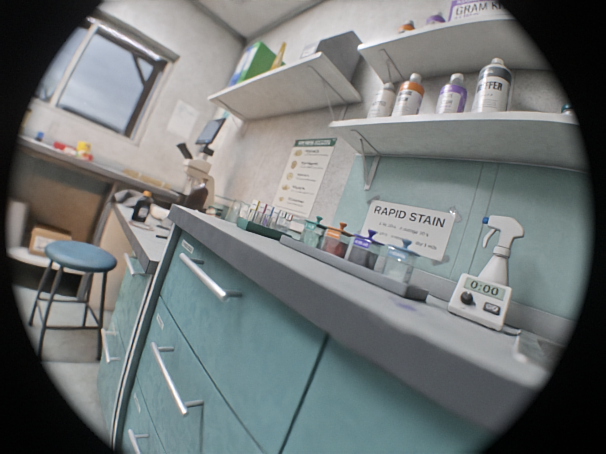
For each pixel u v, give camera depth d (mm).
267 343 335
